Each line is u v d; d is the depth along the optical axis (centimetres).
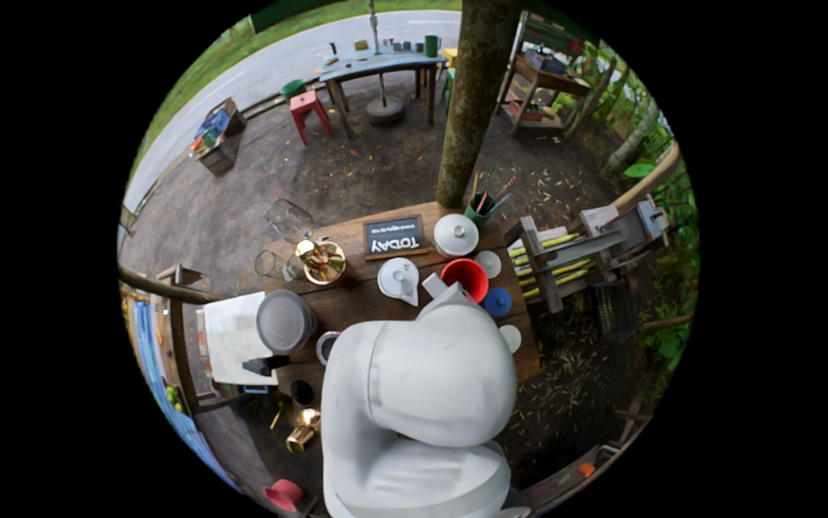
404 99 203.4
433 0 410.5
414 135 184.2
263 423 113.3
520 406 116.1
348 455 8.4
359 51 130.9
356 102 205.4
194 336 132.9
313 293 54.1
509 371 8.6
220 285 147.4
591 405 108.1
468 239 47.8
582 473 57.4
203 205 175.6
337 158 179.1
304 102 148.8
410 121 190.7
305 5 10.2
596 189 165.2
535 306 68.3
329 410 9.7
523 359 47.4
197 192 183.4
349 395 9.7
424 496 6.7
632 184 157.9
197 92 366.8
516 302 51.9
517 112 164.2
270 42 375.9
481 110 27.7
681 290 109.0
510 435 109.4
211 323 70.9
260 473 92.8
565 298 136.8
